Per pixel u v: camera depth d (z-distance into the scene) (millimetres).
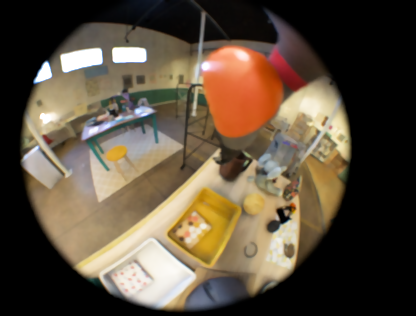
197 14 1177
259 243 216
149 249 219
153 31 2121
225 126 146
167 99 5199
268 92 68
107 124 1102
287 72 63
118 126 1193
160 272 152
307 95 1639
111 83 2550
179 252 225
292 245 139
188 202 400
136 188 1181
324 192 781
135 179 1295
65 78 1088
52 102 1065
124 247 203
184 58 4219
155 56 3105
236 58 60
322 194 771
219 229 296
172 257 187
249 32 1478
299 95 1911
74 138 1960
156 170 1472
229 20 1196
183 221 317
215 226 308
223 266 171
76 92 1662
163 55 3320
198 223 310
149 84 3853
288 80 71
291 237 178
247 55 54
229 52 63
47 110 1001
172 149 1904
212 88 106
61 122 1569
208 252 222
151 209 983
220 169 501
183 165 1480
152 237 262
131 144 1953
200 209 371
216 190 454
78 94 1759
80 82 1601
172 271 160
